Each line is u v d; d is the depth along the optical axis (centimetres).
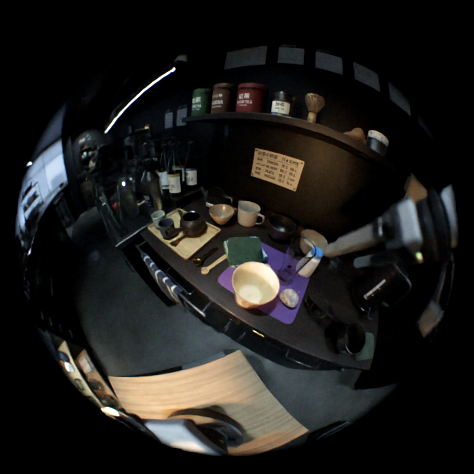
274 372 68.5
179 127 62.6
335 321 29.6
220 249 48.8
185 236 50.8
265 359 77.8
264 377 65.4
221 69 28.6
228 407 12.6
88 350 36.0
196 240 49.9
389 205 28.0
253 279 36.7
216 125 51.7
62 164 98.4
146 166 42.9
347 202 40.1
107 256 126.0
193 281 38.3
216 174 69.6
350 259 48.5
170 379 16.2
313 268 39.3
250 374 20.1
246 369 21.1
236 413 11.1
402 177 18.9
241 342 70.0
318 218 51.3
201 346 82.5
